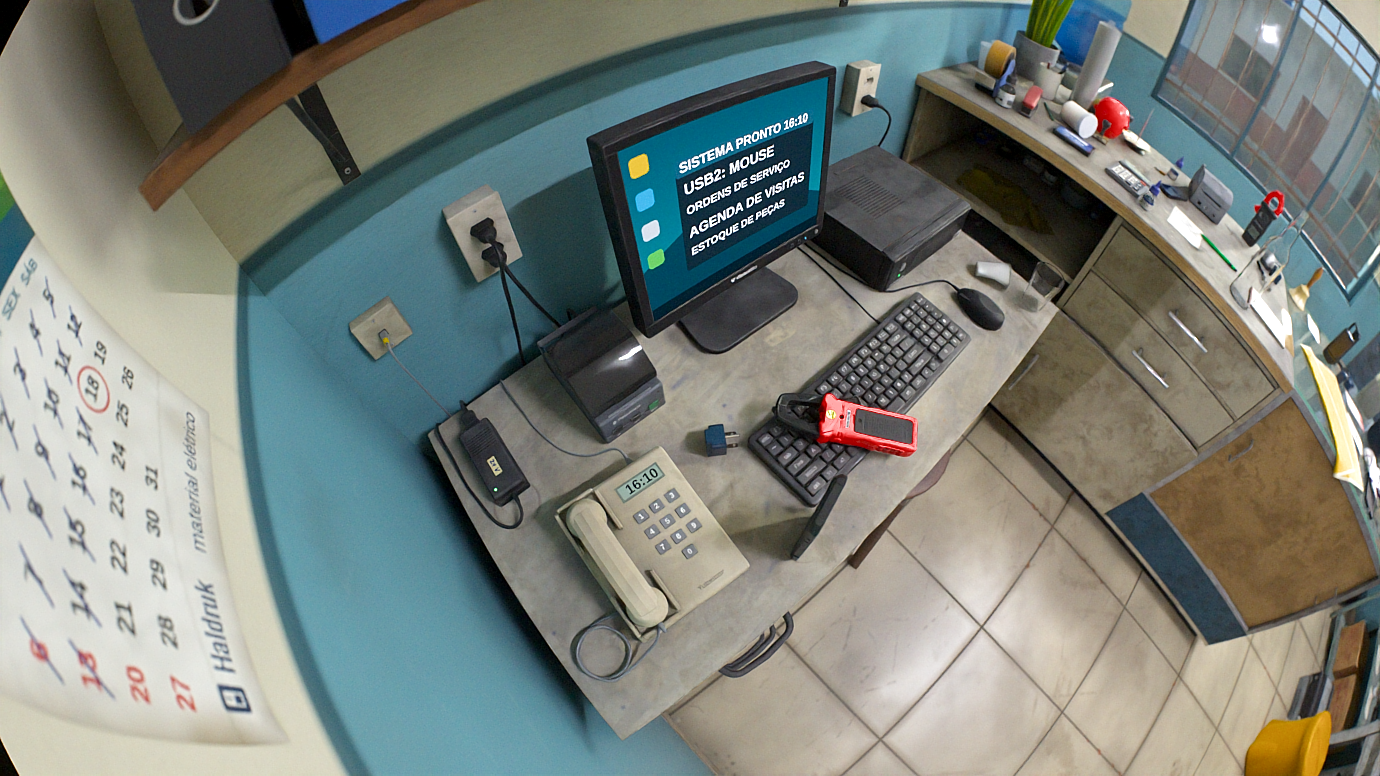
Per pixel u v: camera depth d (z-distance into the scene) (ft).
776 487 2.200
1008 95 2.897
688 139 1.665
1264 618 2.328
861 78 2.683
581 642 1.831
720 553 1.962
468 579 1.968
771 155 2.001
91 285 0.353
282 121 1.006
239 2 0.308
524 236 2.167
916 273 2.881
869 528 2.091
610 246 2.614
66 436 0.236
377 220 1.563
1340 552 1.372
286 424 1.132
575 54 1.632
